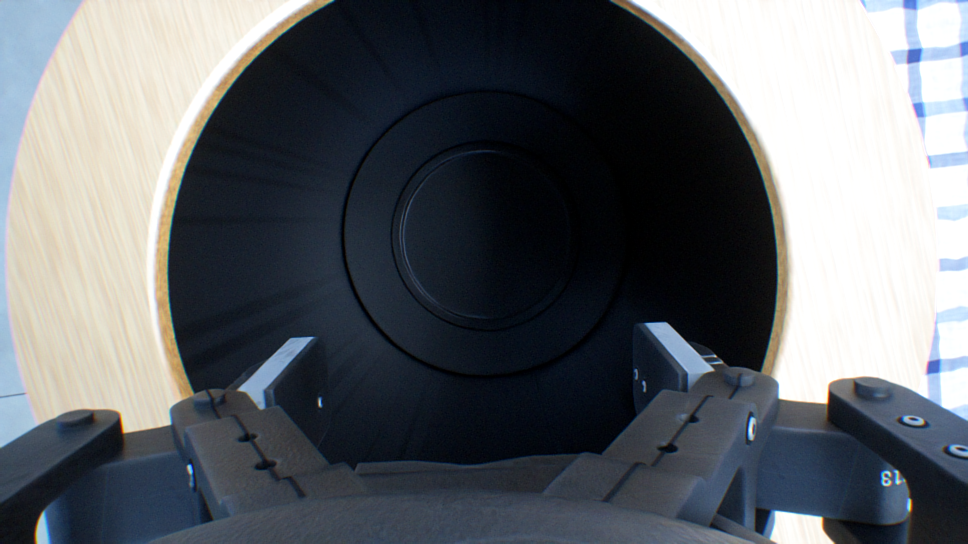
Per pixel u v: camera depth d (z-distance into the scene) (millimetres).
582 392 402
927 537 82
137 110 174
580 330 479
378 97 399
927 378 492
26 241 177
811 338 179
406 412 391
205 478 75
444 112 466
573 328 479
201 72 173
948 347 490
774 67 173
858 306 178
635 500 60
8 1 1227
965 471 78
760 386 106
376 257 475
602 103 393
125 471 101
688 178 343
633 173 431
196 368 262
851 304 178
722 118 278
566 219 472
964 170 478
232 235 307
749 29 172
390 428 363
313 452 78
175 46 173
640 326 147
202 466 76
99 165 176
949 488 78
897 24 471
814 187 175
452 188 470
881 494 99
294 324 362
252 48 175
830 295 178
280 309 351
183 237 265
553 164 469
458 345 480
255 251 332
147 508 103
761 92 173
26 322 179
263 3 172
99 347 180
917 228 176
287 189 361
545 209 471
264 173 327
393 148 468
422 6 301
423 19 317
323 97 340
